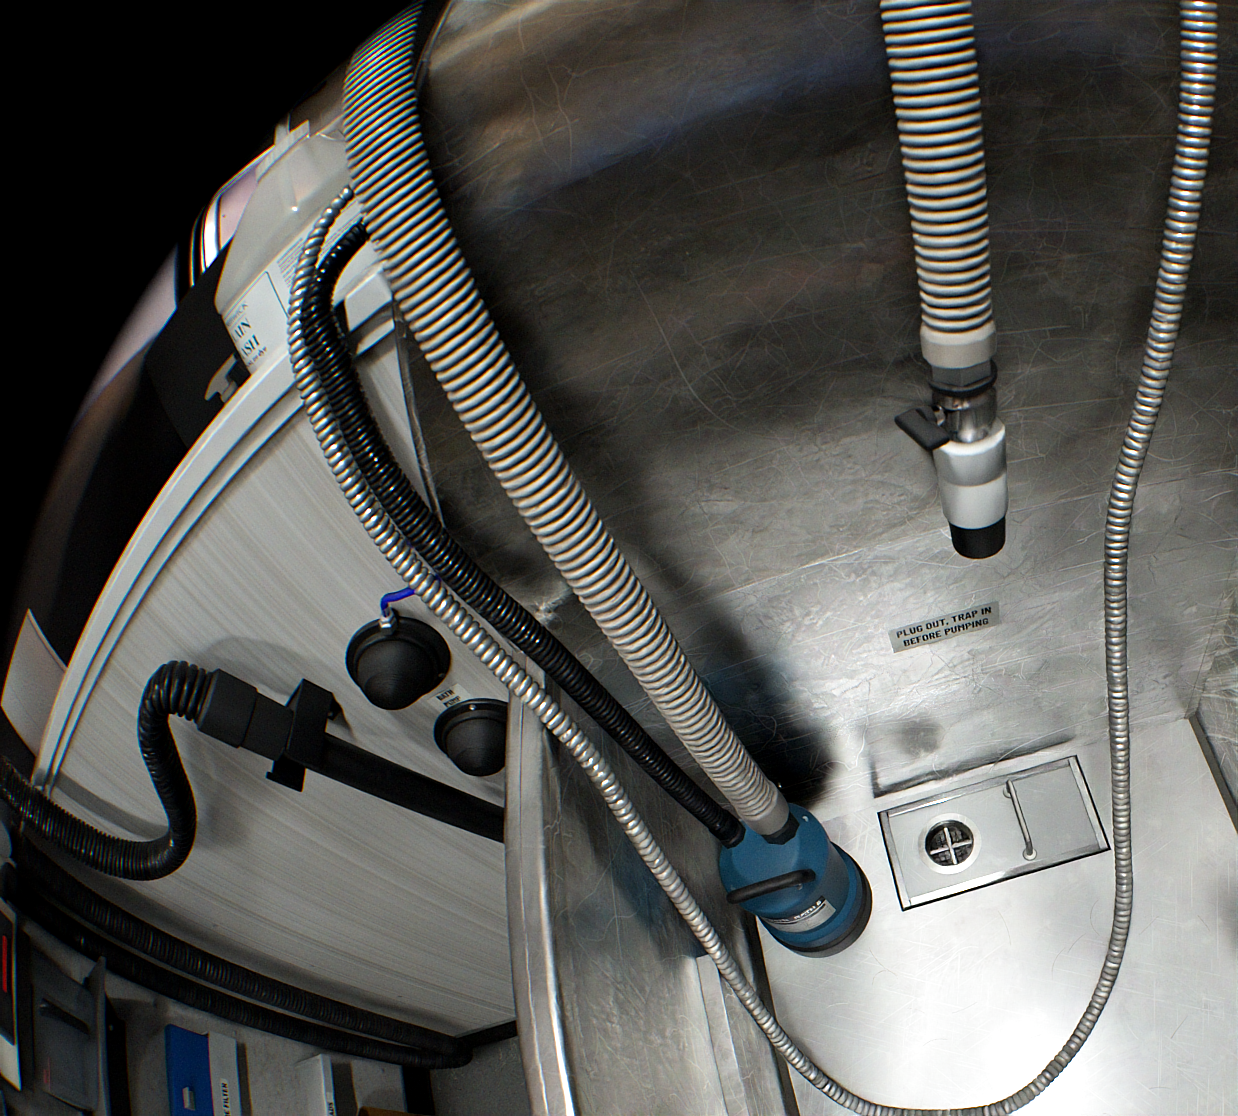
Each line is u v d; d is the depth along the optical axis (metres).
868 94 0.178
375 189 0.079
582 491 0.292
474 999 1.009
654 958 0.497
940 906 0.764
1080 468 0.442
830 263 0.260
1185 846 0.785
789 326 0.286
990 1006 0.733
